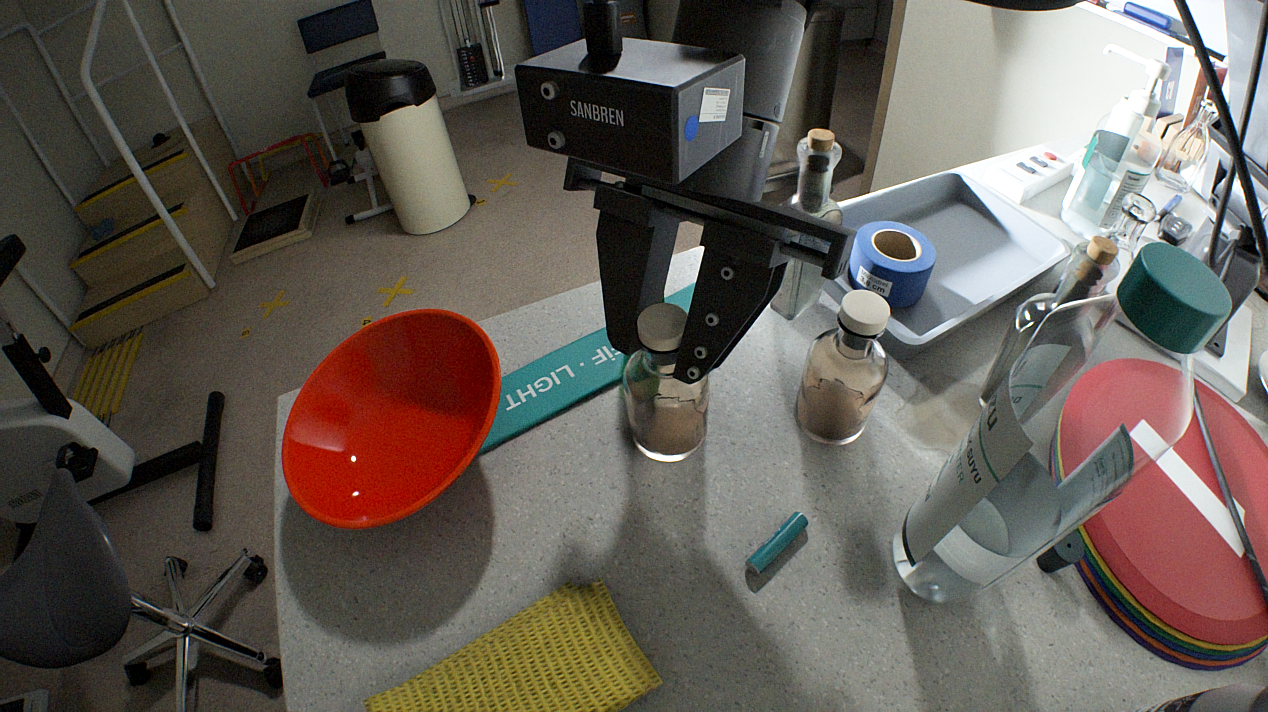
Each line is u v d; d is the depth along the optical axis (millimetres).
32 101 1409
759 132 215
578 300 430
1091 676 201
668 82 141
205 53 1962
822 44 1514
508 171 2199
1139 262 116
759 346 385
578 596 255
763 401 351
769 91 207
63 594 498
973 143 1239
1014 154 588
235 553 1035
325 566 276
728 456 324
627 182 275
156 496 1133
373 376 348
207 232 1869
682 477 316
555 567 279
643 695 223
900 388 351
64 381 1437
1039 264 431
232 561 936
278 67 2206
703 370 257
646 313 270
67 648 478
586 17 158
